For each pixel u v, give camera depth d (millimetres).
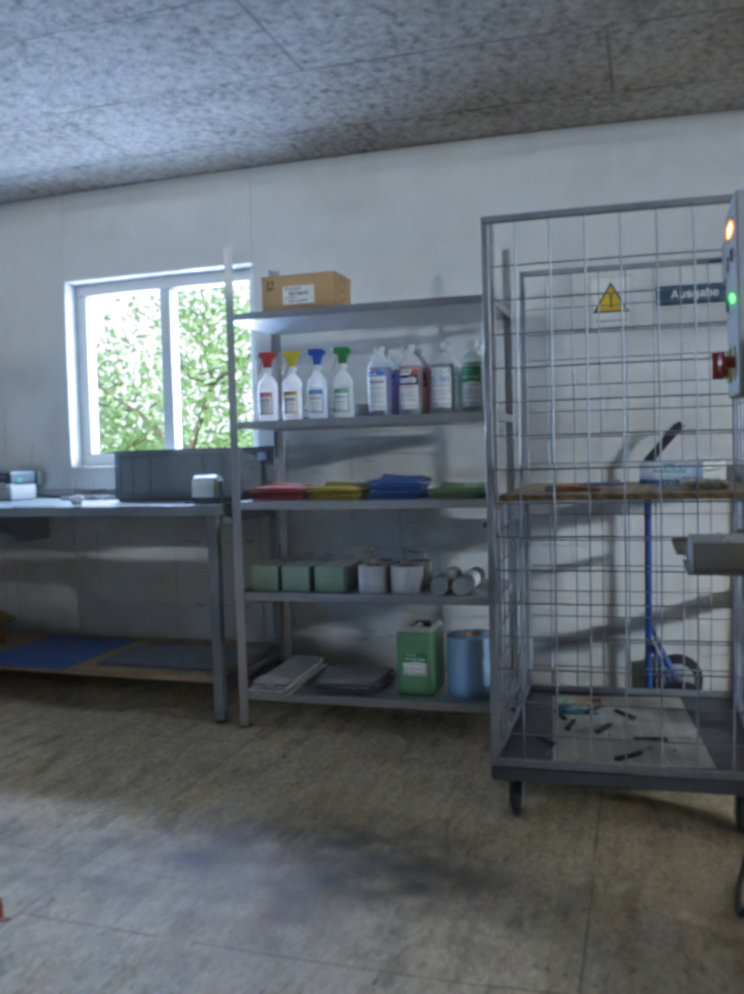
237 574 3345
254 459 3735
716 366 1693
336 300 3316
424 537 3851
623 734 2651
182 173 4024
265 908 2005
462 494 3114
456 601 3112
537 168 3615
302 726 3371
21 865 2236
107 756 3071
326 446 3955
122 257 4193
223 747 3146
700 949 1773
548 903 1990
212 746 3160
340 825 2456
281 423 3260
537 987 1670
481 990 1668
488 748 3061
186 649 3878
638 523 3588
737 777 2242
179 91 3099
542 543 3706
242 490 3615
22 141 3520
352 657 3981
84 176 4006
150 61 2846
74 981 1721
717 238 3432
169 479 3714
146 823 2495
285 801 2638
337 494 3323
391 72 2998
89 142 3570
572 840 2313
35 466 4407
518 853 2249
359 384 3893
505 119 3464
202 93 3125
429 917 1947
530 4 2538
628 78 3079
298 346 3964
